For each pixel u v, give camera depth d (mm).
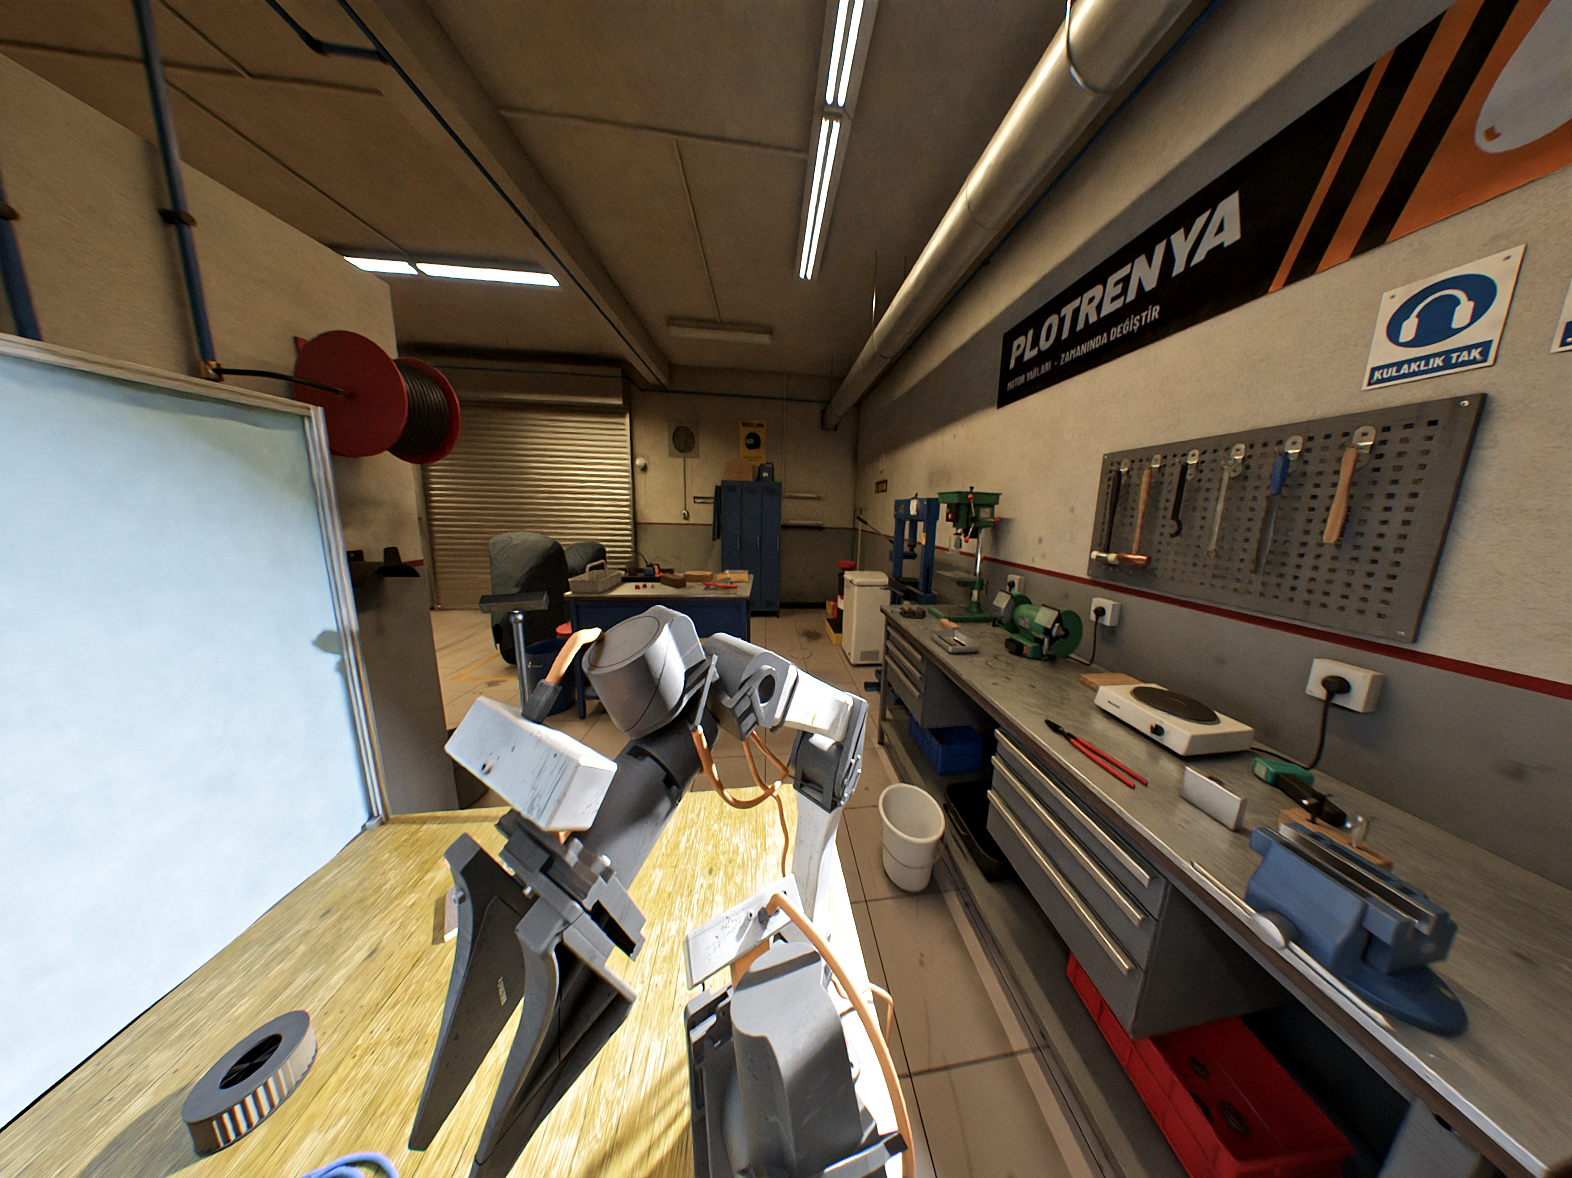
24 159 604
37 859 391
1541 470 574
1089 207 1446
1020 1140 833
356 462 1150
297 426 629
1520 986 426
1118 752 875
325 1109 396
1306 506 836
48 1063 396
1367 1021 399
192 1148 366
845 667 3509
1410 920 375
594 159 1921
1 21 1335
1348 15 772
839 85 1514
